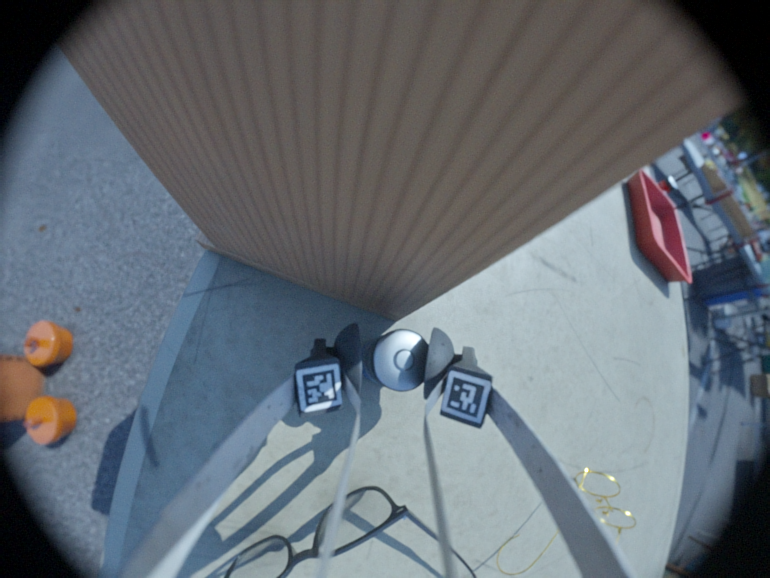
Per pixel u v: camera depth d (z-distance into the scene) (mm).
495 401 87
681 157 1219
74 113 831
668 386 266
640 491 207
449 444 177
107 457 570
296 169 64
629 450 218
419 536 152
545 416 202
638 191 342
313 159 59
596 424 214
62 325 630
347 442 163
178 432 136
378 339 132
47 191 710
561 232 272
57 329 564
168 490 122
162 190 874
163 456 128
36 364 494
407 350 128
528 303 229
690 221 2440
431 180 55
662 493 215
